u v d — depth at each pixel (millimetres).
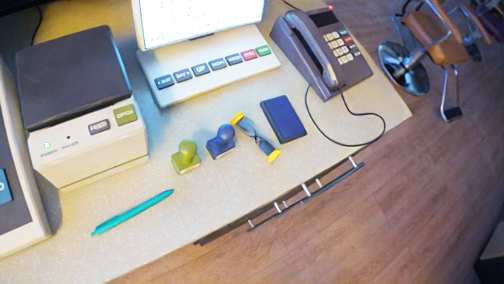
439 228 1636
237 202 444
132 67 498
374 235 1488
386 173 1701
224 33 558
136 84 486
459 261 1568
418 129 1974
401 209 1615
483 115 2409
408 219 1598
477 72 2780
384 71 2149
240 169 470
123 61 499
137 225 387
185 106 493
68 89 316
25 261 315
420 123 2012
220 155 453
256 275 1238
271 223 1368
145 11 404
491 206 1886
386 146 1799
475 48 2988
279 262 1292
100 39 361
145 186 415
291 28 580
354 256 1402
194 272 1173
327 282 1304
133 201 400
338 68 547
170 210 411
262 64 561
